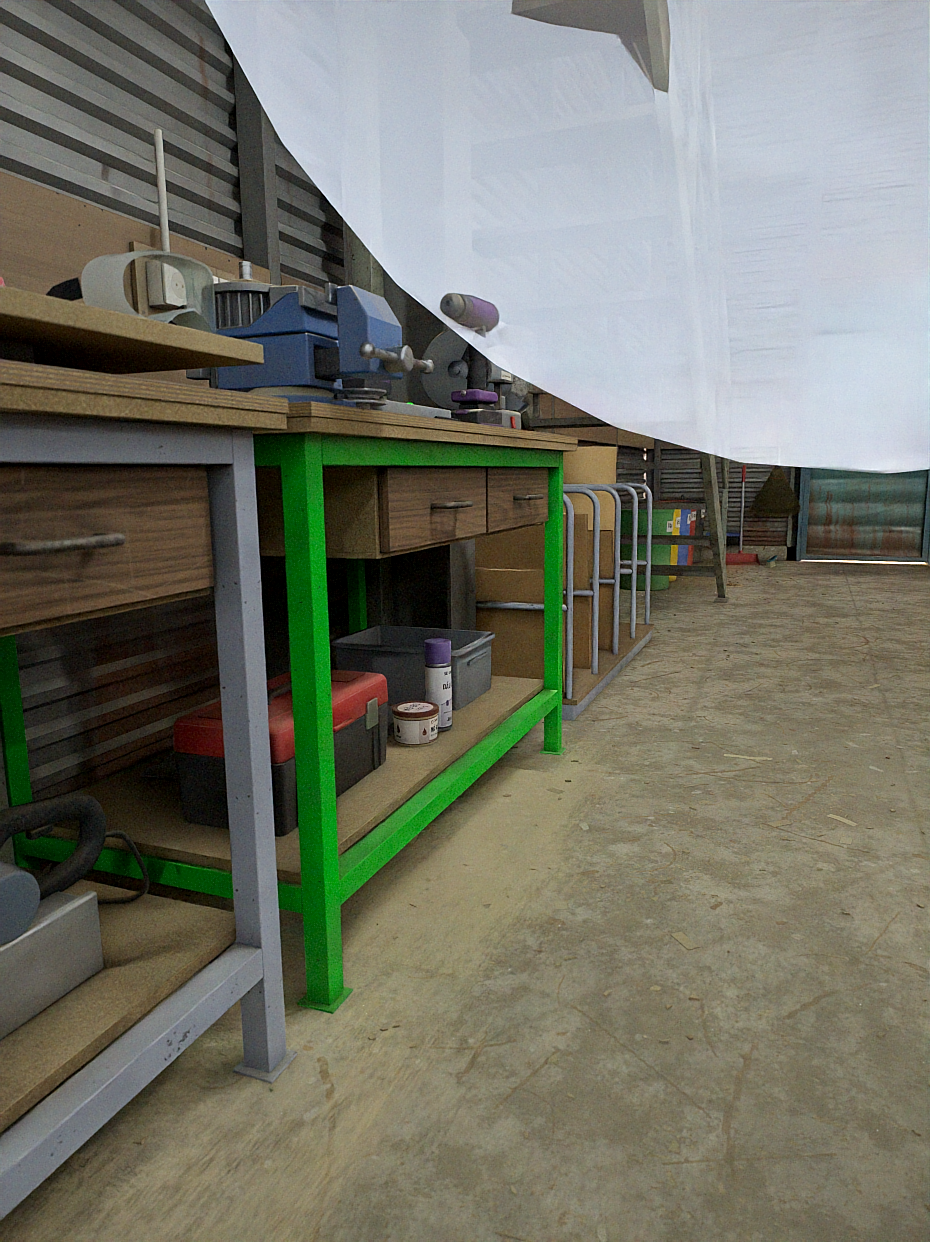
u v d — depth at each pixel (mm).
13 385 656
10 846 1413
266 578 2278
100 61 1698
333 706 1458
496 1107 1029
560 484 2203
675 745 2375
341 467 1370
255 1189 915
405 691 2077
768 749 2330
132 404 771
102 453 777
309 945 1219
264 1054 1083
